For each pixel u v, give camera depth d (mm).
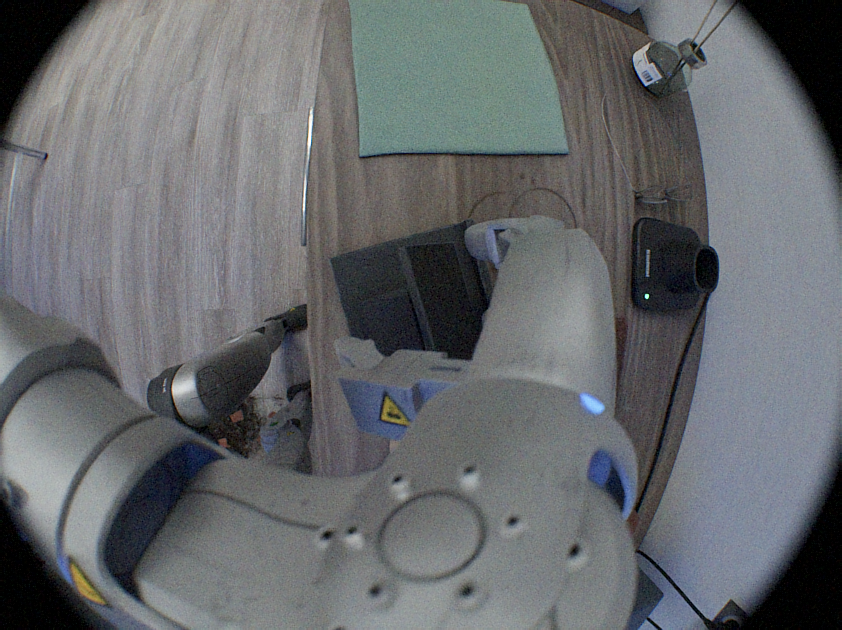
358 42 247
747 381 269
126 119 848
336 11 240
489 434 53
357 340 158
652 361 338
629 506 55
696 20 221
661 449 365
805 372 179
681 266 283
